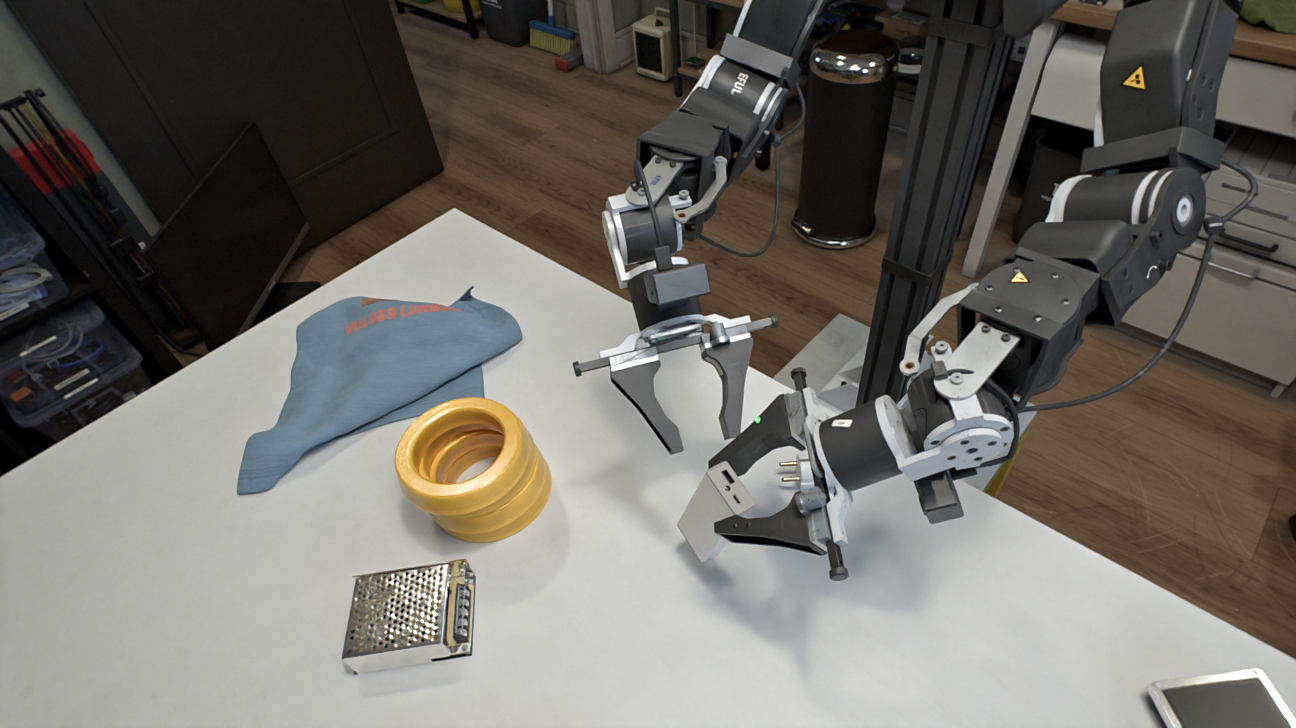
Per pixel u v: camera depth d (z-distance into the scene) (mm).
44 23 1613
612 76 3091
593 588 669
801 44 706
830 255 2149
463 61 3312
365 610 631
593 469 763
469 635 639
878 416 492
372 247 2348
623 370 584
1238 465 1555
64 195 1791
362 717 604
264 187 2069
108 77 1745
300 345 914
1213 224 504
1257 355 1623
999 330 473
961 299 487
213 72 1918
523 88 3074
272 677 633
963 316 500
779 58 711
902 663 602
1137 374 526
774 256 2165
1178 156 506
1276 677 574
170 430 845
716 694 596
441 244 1064
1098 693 575
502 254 1036
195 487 784
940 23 669
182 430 844
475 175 2611
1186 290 1642
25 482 807
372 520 738
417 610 628
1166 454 1588
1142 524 1476
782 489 729
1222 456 1574
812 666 606
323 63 2136
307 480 780
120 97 1781
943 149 752
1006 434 464
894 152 2515
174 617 680
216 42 1894
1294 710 557
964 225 2202
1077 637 607
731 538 564
